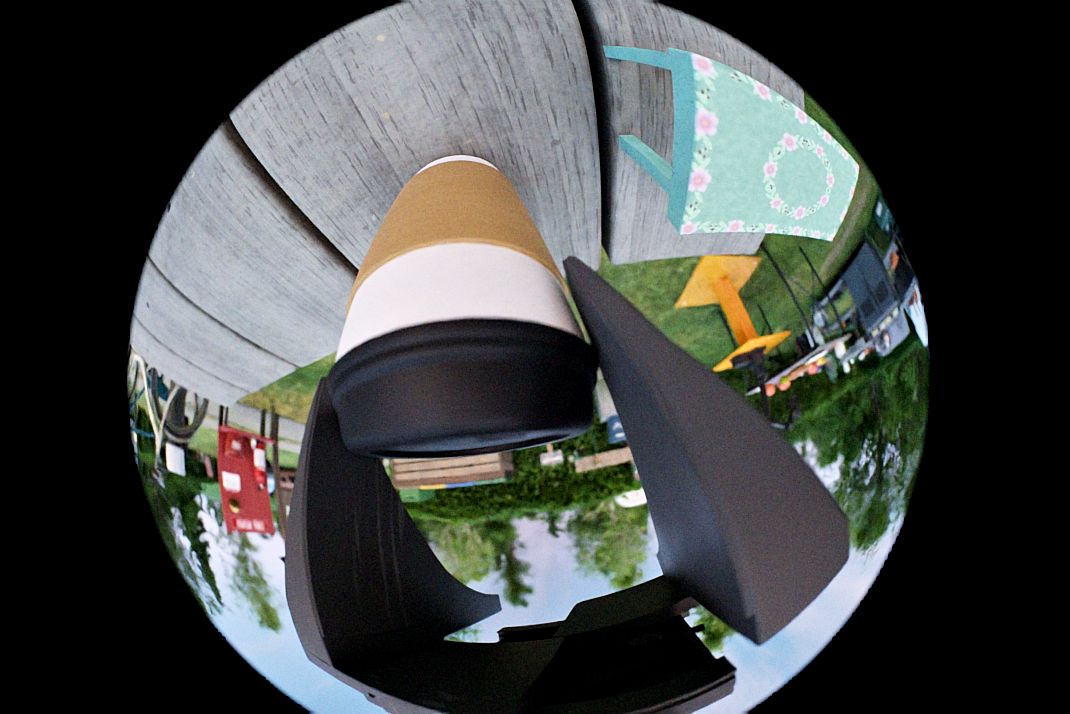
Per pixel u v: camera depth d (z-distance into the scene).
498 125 0.070
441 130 0.067
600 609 0.071
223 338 0.117
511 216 0.059
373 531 0.057
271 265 0.093
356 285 0.050
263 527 1.445
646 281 1.379
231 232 0.053
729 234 0.134
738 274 1.303
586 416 0.051
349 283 0.134
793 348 3.203
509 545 28.465
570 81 0.051
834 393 2.653
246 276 0.087
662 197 0.112
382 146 0.065
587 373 0.054
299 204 0.071
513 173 0.096
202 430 2.243
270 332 0.143
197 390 0.153
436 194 0.056
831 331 2.753
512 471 3.328
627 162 0.092
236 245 0.063
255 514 1.412
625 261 0.164
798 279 1.301
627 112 0.064
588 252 0.153
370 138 0.059
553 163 0.092
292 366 0.202
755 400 3.148
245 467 1.512
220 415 1.311
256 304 0.111
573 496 3.233
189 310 0.063
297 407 2.187
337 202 0.082
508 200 0.065
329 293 0.135
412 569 0.063
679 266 1.238
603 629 0.050
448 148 0.077
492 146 0.080
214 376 0.155
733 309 1.277
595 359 0.057
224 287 0.079
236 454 1.306
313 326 0.158
